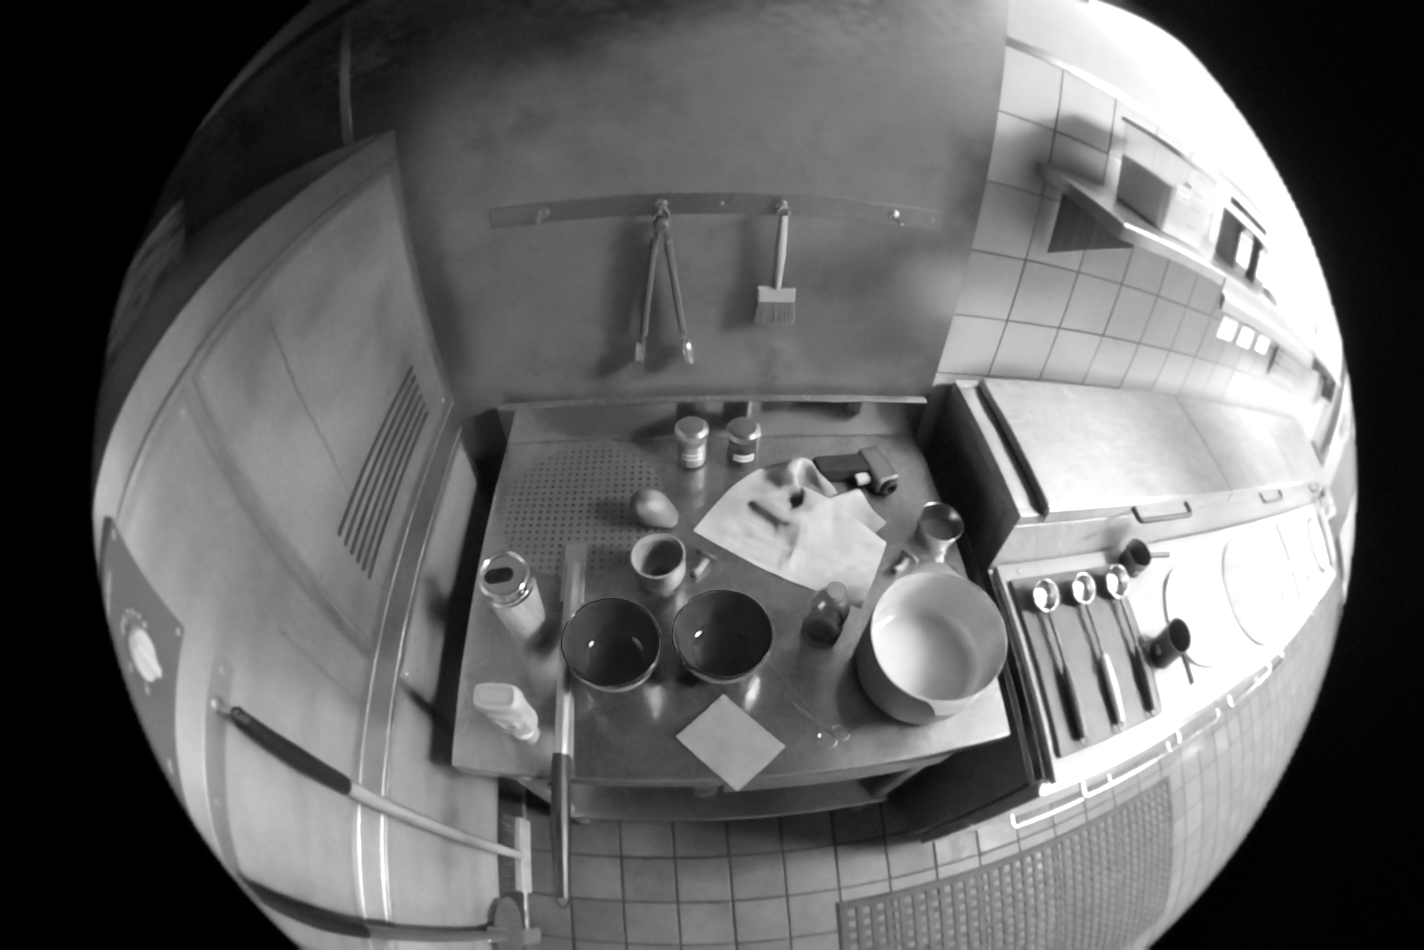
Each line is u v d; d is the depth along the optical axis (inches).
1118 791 54.74
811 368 45.49
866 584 39.18
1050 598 37.22
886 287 40.01
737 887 51.76
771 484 44.83
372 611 26.69
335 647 22.05
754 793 51.81
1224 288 25.12
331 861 15.03
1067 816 54.01
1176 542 41.57
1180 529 41.06
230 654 13.22
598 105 28.50
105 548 4.64
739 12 24.10
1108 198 27.59
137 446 8.11
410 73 23.45
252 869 7.79
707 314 41.22
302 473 20.50
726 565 40.05
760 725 32.22
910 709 30.06
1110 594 36.87
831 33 25.22
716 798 51.34
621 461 46.21
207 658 11.50
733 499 43.93
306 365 20.41
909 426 48.87
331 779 16.05
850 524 41.74
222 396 13.87
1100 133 28.01
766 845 55.68
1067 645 34.76
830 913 48.97
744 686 33.98
